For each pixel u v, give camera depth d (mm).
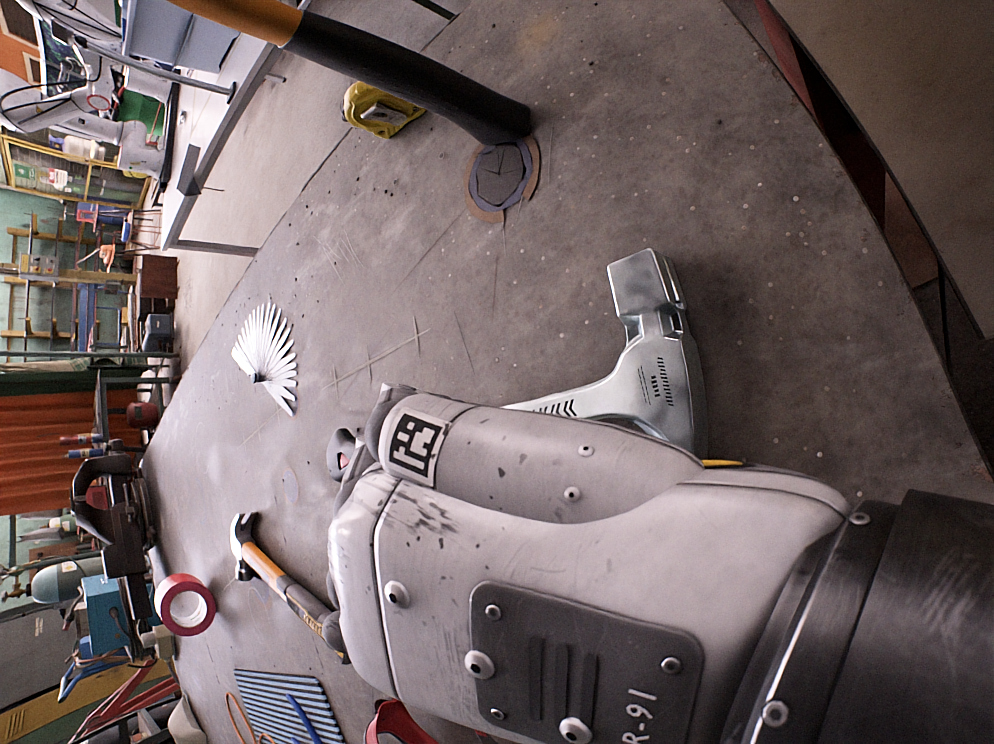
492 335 353
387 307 432
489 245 355
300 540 554
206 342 787
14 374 3371
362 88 362
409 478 98
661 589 68
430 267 396
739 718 53
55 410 3838
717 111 243
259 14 183
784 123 218
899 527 51
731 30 230
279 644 630
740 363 243
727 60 234
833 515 66
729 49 232
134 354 3897
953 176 211
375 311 444
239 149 3345
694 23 244
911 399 185
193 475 869
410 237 413
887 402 192
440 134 390
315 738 561
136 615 1155
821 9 247
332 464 448
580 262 306
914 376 184
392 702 398
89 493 3187
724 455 249
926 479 179
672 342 243
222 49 1458
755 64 224
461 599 85
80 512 1105
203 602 836
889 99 228
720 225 248
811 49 253
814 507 66
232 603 761
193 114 1774
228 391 705
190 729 1115
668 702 63
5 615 2562
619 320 290
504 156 344
